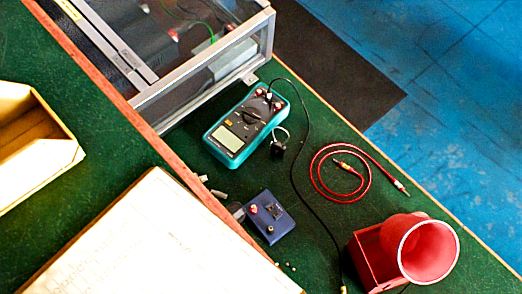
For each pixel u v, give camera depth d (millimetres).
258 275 499
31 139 560
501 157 1811
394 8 2118
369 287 851
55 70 607
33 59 613
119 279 492
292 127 1025
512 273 904
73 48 624
